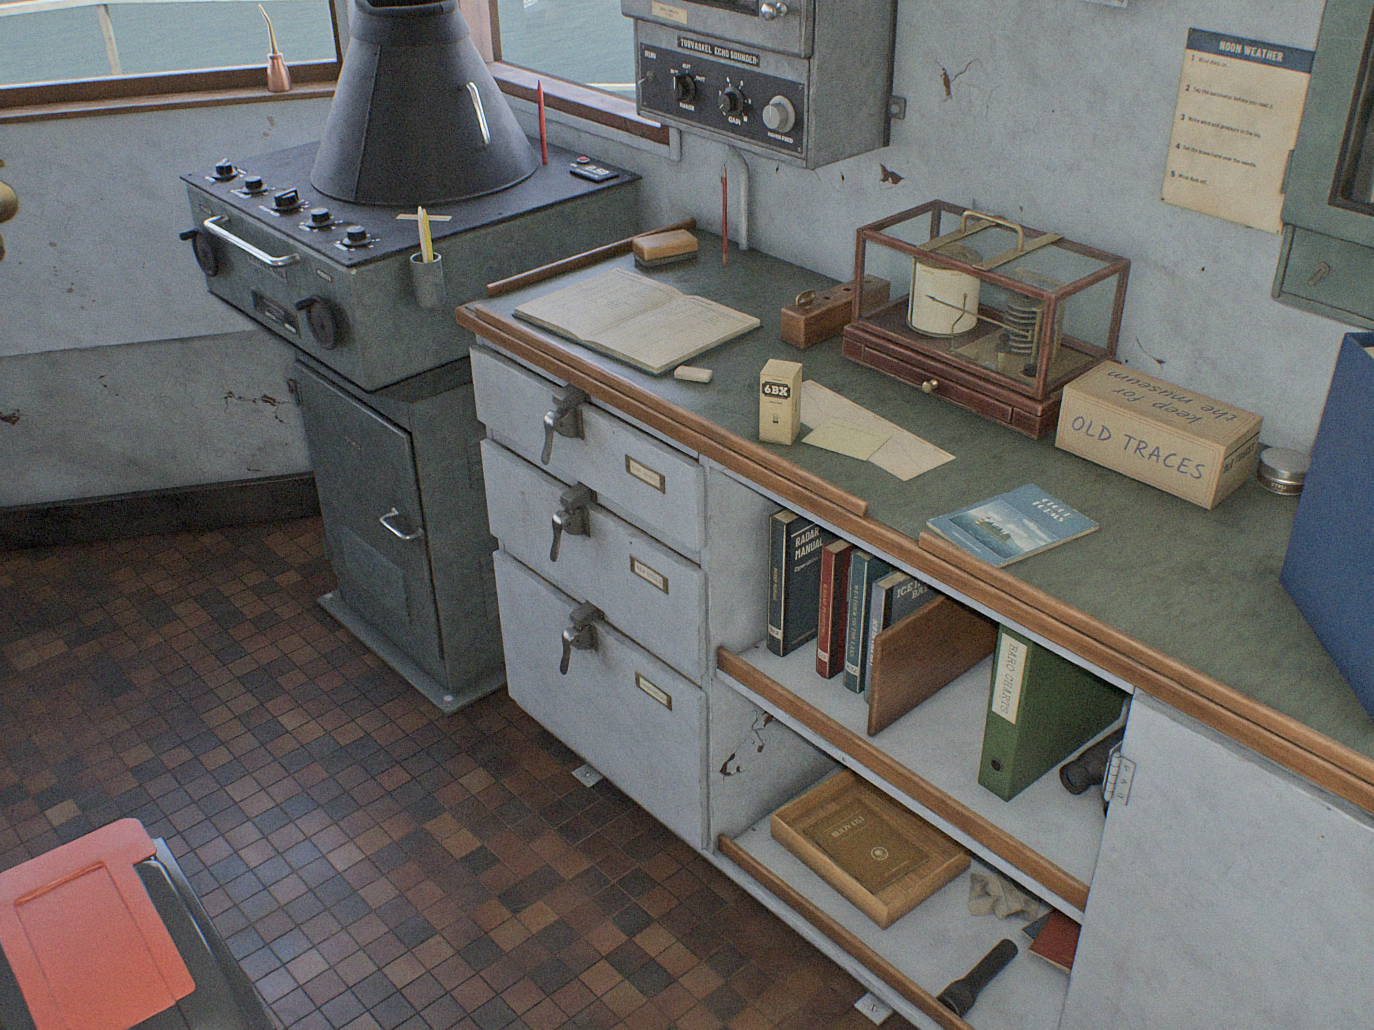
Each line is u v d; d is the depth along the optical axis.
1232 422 1.532
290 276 2.190
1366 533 1.226
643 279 2.097
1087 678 1.718
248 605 2.926
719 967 2.094
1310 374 1.581
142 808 2.402
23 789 2.445
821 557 1.835
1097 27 1.619
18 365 2.912
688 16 1.875
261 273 2.278
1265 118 1.502
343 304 2.077
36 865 1.625
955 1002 1.857
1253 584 1.408
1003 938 2.003
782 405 1.644
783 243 2.181
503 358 2.050
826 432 1.694
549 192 2.266
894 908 2.008
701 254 2.217
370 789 2.439
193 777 2.470
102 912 1.560
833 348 1.906
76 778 2.469
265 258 2.126
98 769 2.489
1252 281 1.593
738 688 1.930
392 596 2.641
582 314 1.986
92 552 3.111
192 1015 1.465
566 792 2.428
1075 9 1.631
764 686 1.882
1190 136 1.579
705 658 1.940
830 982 2.067
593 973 2.088
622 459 1.880
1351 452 1.250
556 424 1.903
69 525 3.114
